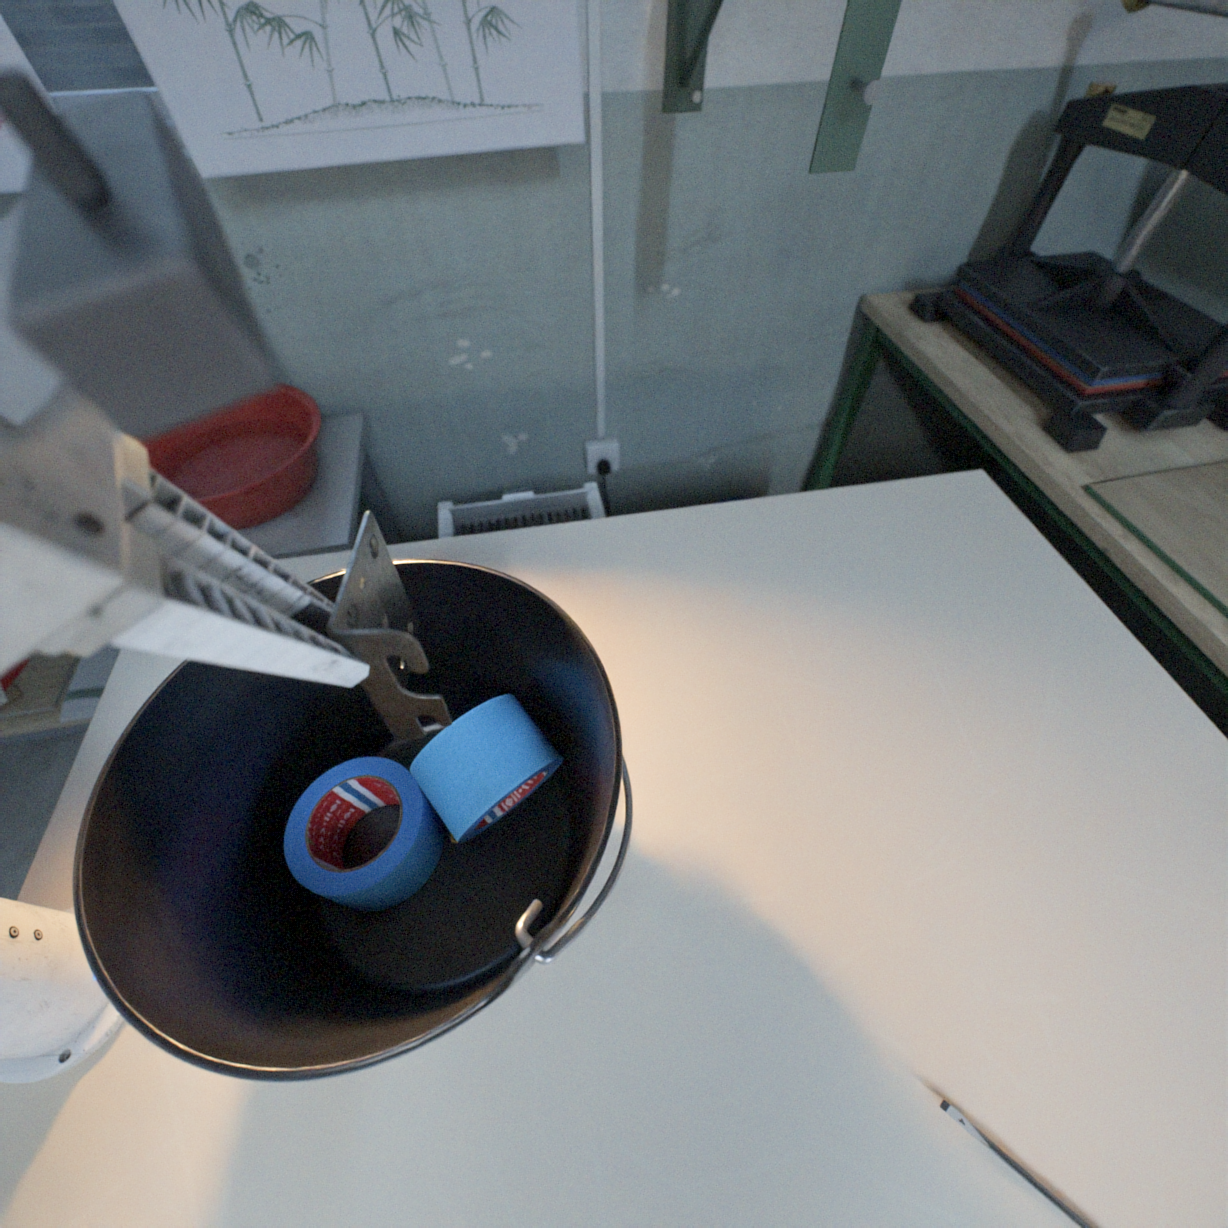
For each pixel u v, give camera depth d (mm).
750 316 1296
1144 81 1076
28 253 99
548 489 1585
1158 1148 411
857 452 1698
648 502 1697
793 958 485
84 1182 405
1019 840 542
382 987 468
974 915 504
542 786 573
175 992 315
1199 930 495
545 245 1103
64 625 138
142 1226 391
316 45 722
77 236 101
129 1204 398
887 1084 434
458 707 601
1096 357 902
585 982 475
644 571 755
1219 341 840
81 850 327
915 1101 428
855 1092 431
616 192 1056
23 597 129
